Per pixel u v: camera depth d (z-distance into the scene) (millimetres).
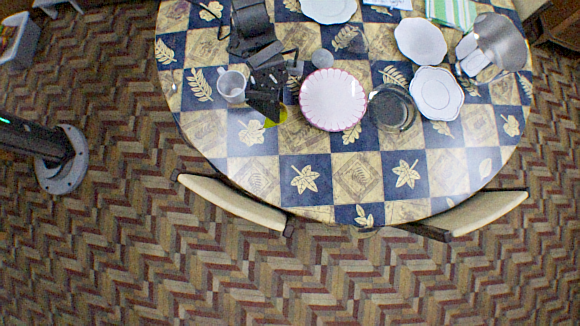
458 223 693
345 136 866
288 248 1534
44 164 1440
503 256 1533
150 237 1526
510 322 1456
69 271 1471
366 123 874
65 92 1666
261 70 483
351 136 866
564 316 1450
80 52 1718
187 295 1477
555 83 1750
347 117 861
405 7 942
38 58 1714
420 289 1501
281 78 511
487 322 1460
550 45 1811
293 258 1525
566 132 1684
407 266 1524
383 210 831
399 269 1521
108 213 1541
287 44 914
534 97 1720
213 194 676
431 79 897
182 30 920
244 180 840
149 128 1631
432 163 857
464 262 1527
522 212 1581
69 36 1742
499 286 1500
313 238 1545
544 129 1681
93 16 1770
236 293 1487
